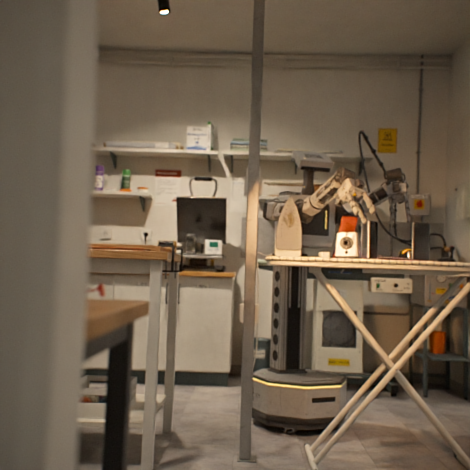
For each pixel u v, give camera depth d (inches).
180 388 166.76
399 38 183.12
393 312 193.05
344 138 196.04
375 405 154.62
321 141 196.17
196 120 197.50
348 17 169.21
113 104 198.41
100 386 167.03
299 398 121.85
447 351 181.04
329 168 129.71
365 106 196.35
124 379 46.39
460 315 178.02
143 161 197.30
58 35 24.20
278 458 107.62
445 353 175.92
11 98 24.28
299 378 127.47
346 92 196.72
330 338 171.51
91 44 27.58
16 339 23.83
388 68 196.74
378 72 196.76
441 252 179.05
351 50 193.08
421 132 195.52
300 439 120.22
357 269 170.91
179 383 172.15
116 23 178.53
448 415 147.88
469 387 170.30
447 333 183.62
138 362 170.02
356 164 195.55
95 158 197.72
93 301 46.76
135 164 197.31
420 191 194.64
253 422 132.05
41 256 23.80
